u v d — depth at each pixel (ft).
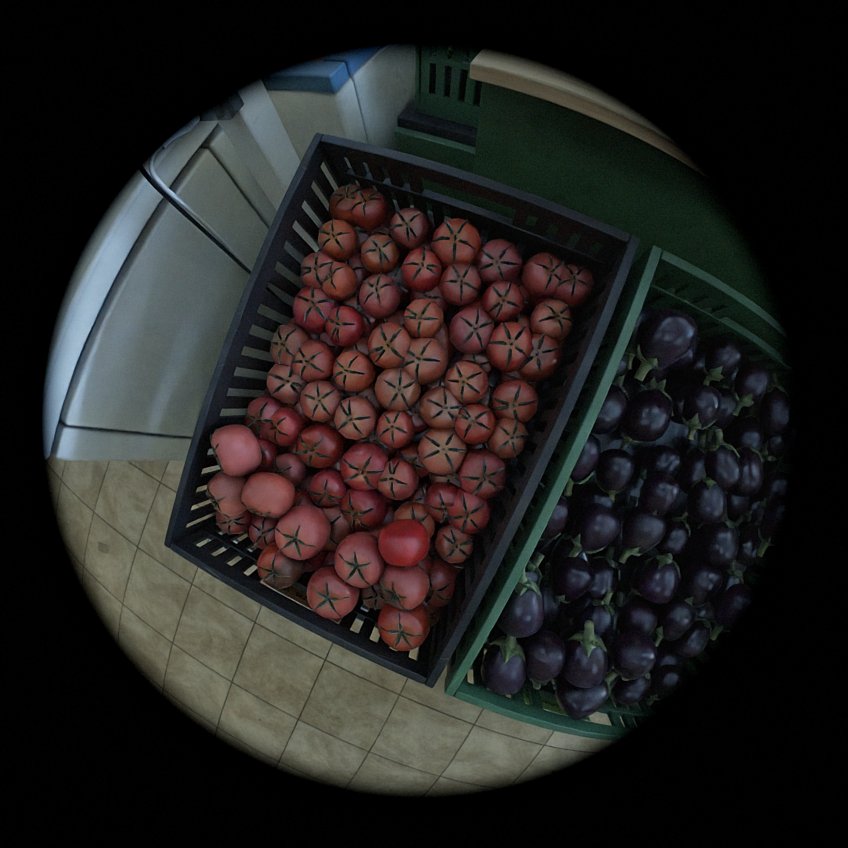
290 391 1.438
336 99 1.479
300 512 1.288
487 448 1.403
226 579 1.258
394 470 1.383
